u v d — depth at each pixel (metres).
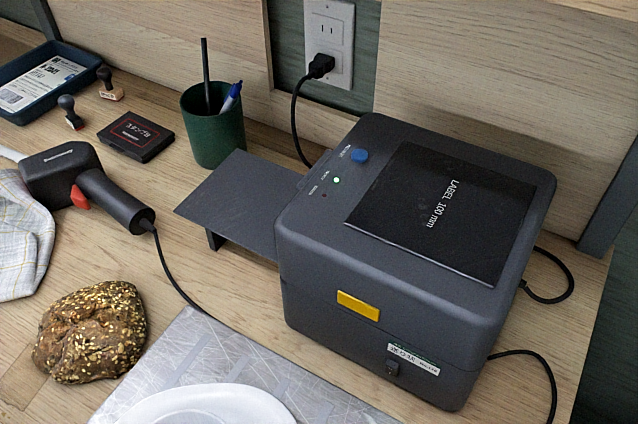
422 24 0.552
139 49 0.836
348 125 0.703
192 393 0.417
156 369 0.453
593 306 0.573
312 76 0.653
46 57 0.917
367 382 0.519
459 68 0.562
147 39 0.809
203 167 0.731
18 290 0.584
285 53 0.723
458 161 0.488
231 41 0.716
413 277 0.404
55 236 0.654
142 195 0.699
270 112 0.769
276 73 0.757
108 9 0.811
